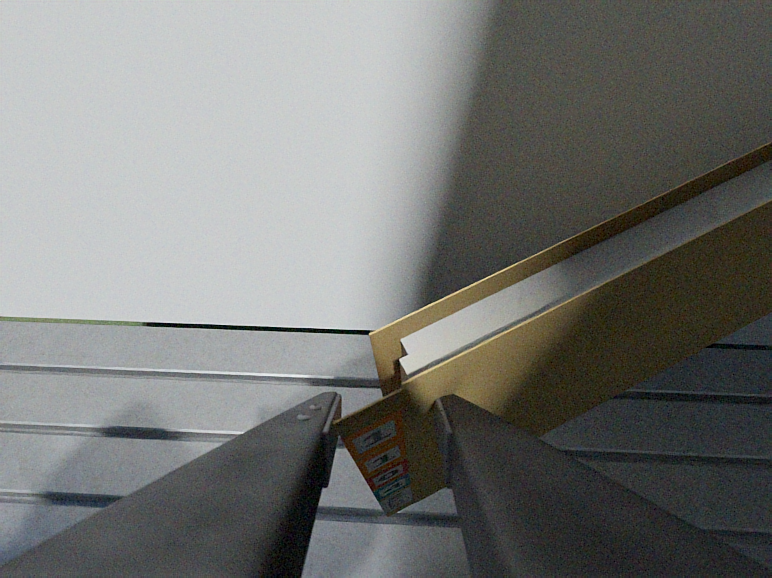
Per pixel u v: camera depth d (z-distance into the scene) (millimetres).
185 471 100
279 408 493
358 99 364
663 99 352
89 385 511
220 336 545
